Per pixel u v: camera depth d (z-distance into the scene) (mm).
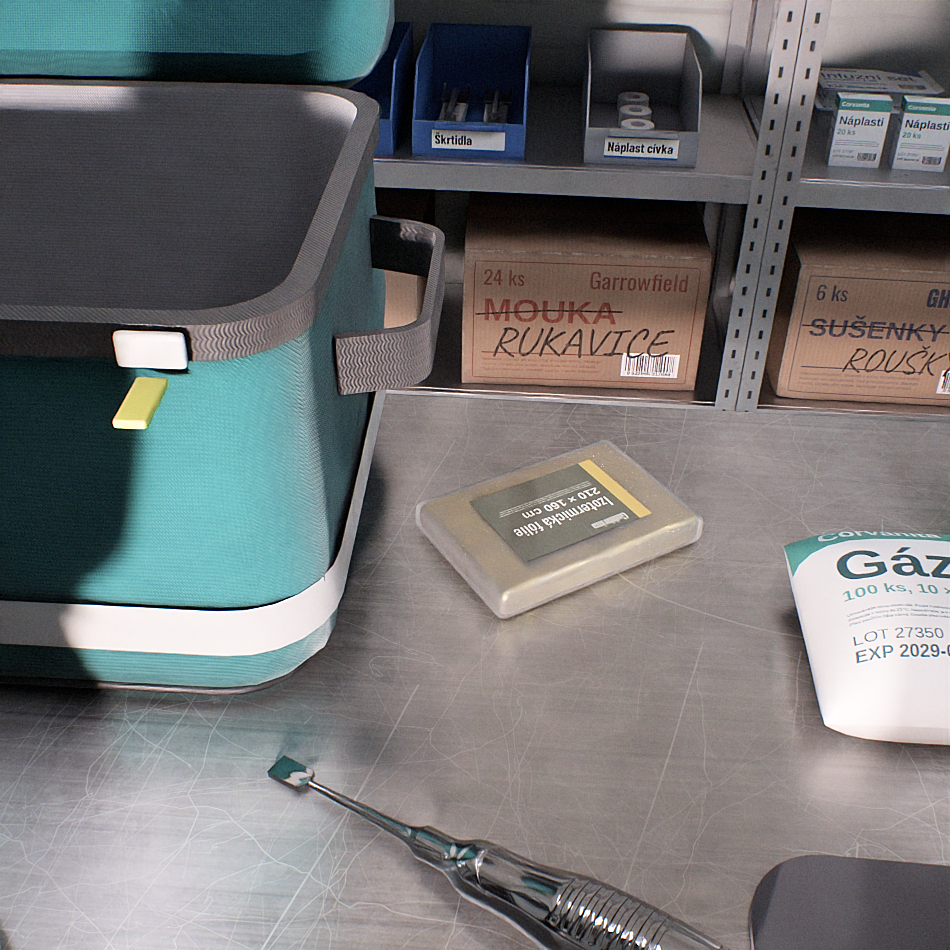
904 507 567
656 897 385
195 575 401
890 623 430
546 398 1930
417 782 423
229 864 392
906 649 422
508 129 1696
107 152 547
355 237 471
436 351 2048
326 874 390
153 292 591
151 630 415
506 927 375
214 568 398
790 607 505
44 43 533
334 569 432
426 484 575
